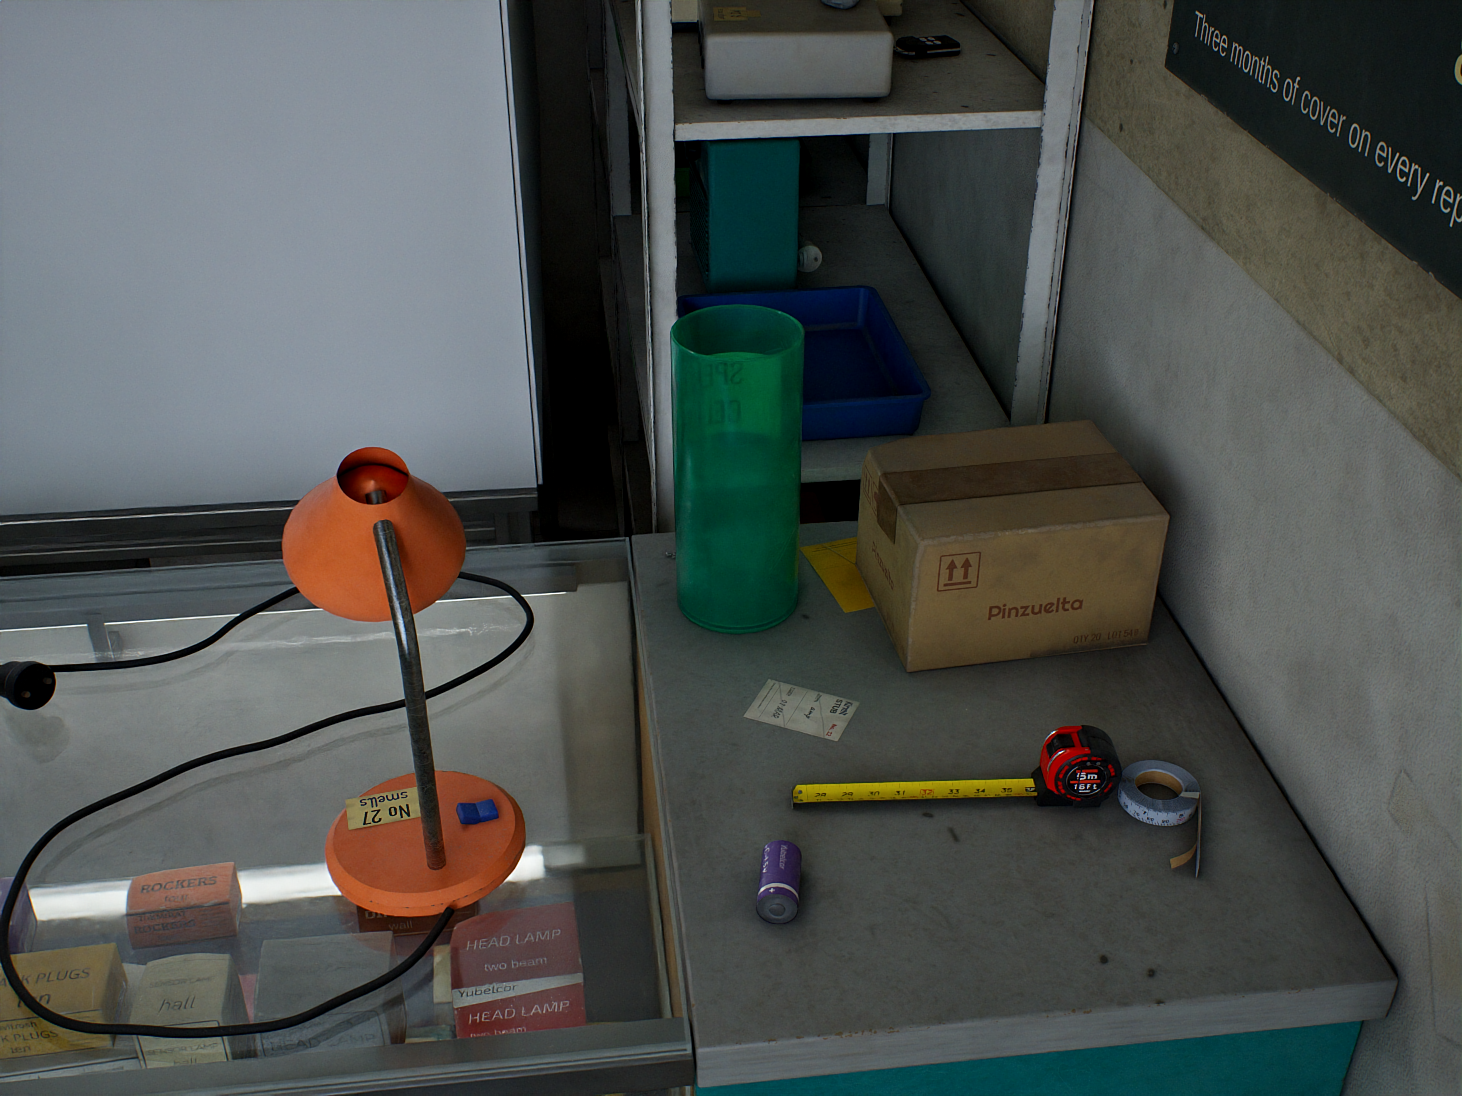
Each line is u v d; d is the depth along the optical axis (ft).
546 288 10.246
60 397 5.011
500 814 3.437
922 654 3.956
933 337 6.157
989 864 3.402
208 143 4.639
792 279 6.376
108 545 5.400
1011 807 3.557
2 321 4.858
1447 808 2.944
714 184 6.113
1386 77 2.878
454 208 4.824
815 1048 3.020
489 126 4.702
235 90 4.567
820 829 3.495
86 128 4.578
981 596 3.895
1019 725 3.806
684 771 3.660
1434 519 2.923
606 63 6.917
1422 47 2.754
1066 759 3.480
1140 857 3.421
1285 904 3.303
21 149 4.590
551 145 9.752
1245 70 3.452
